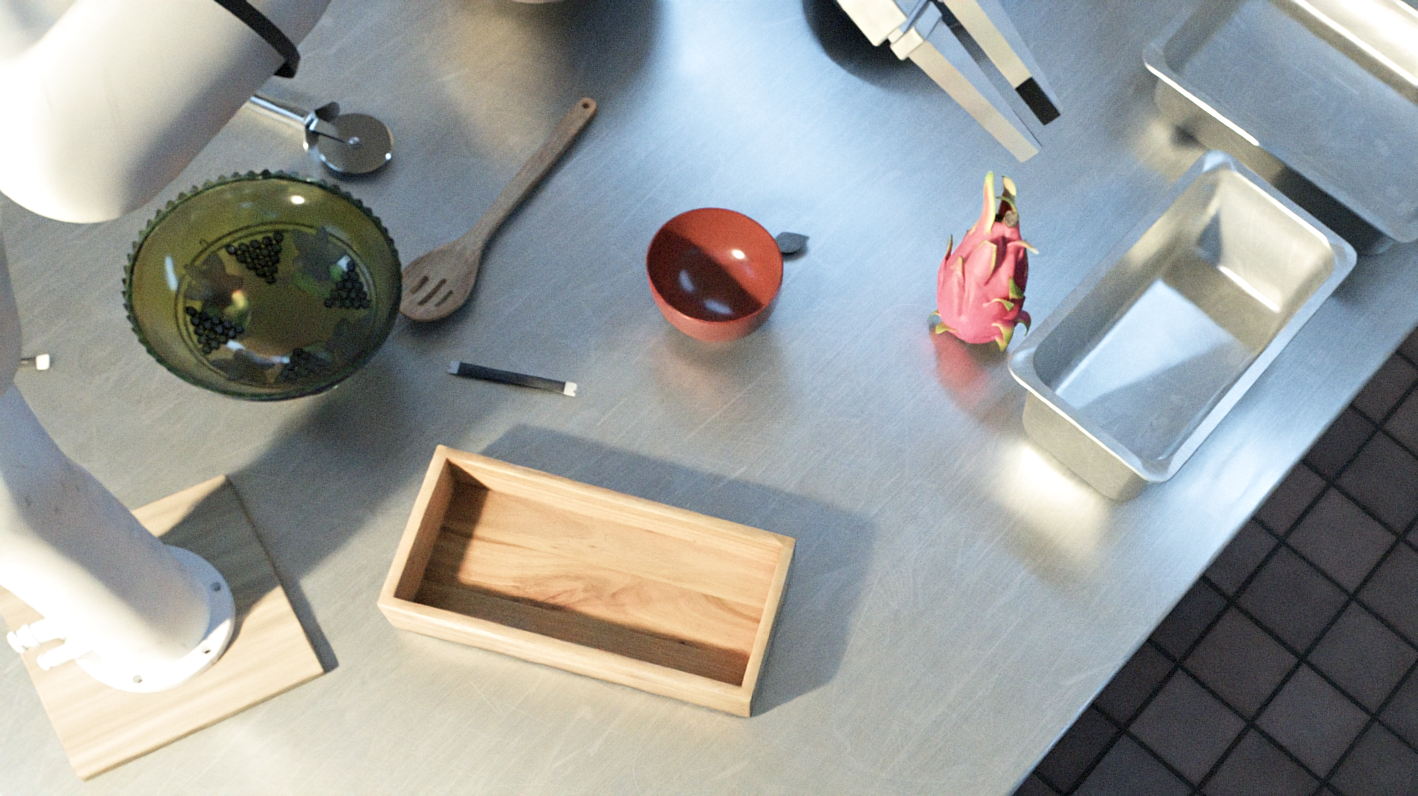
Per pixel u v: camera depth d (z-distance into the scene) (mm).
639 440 1147
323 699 1054
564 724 1072
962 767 1104
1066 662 1141
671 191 1217
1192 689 2134
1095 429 1088
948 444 1183
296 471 1101
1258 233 1205
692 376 1169
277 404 1115
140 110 560
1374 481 2280
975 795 1099
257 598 1057
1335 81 1344
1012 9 1320
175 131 579
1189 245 1259
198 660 1028
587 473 1133
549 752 1065
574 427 1143
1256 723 2132
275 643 1049
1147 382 1223
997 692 1125
